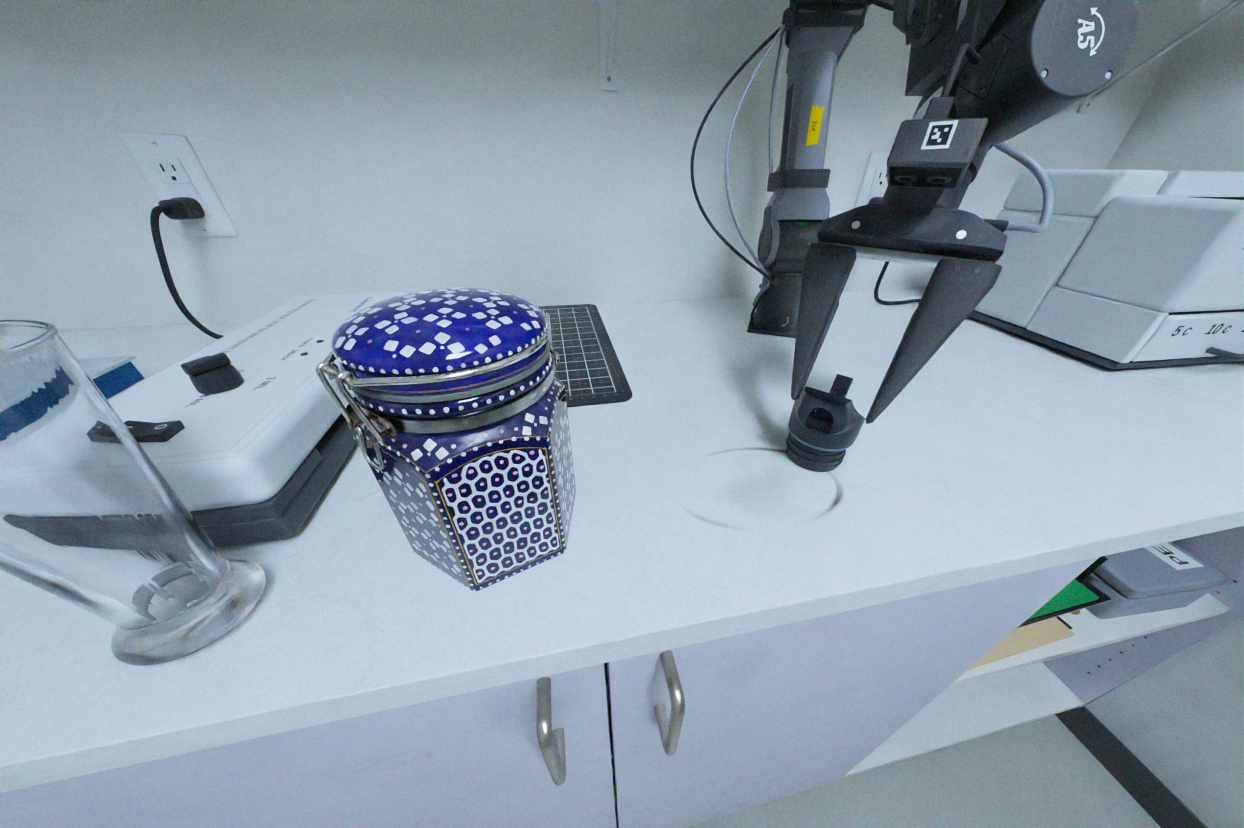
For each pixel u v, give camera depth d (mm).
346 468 320
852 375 475
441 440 174
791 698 392
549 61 513
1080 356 511
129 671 191
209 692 184
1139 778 809
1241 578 640
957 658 432
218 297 587
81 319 569
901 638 356
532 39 498
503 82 515
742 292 757
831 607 238
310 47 463
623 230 649
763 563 247
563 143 566
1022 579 332
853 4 437
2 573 235
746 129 602
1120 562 625
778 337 579
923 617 336
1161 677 765
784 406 411
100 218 511
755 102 585
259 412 253
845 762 660
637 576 238
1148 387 457
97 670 191
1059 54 203
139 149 479
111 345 525
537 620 215
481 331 163
